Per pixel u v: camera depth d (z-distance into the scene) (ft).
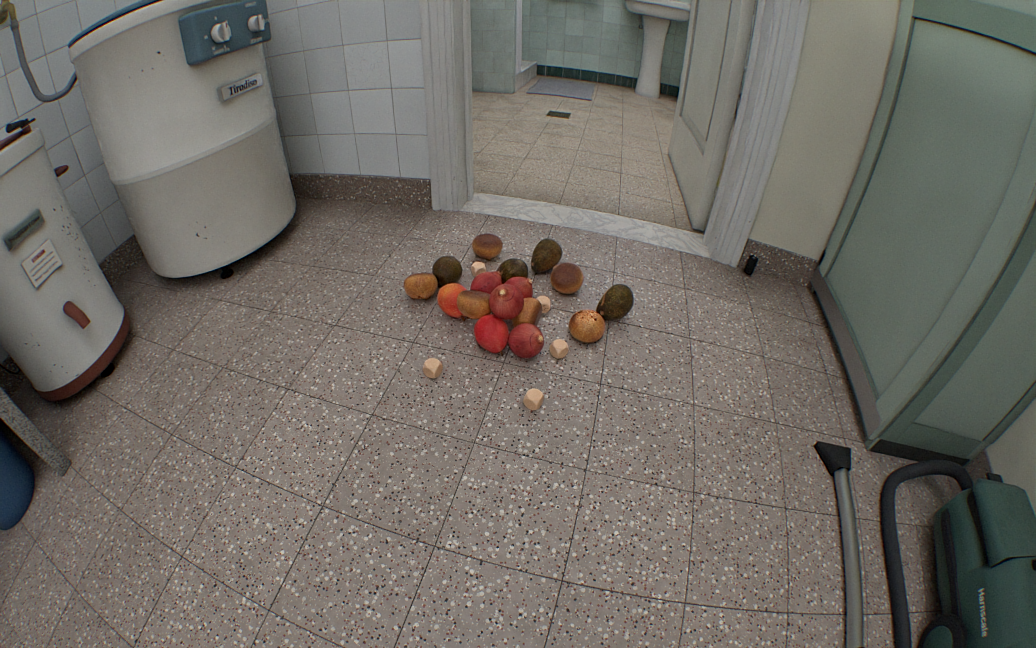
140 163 2.561
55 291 2.168
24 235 1.786
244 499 2.187
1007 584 0.717
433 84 3.429
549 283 3.480
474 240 3.635
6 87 1.758
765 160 2.884
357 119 3.914
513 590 1.867
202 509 2.122
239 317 3.297
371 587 1.879
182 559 1.894
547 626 1.733
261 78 2.895
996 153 0.878
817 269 3.260
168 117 2.415
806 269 3.385
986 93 0.811
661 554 1.937
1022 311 0.999
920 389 1.707
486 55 7.911
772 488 2.120
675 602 1.751
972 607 0.896
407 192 4.368
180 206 2.940
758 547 1.884
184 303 3.480
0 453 1.725
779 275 3.562
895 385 1.929
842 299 2.806
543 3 8.807
